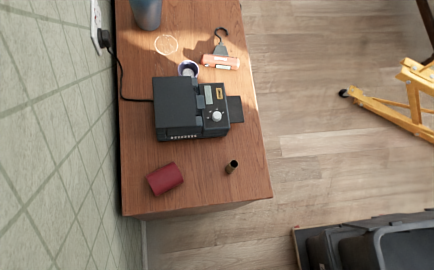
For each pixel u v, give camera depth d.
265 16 2.137
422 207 1.861
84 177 0.587
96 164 0.691
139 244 1.383
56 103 0.468
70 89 0.544
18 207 0.329
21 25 0.373
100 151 0.741
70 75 0.551
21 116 0.351
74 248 0.497
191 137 0.909
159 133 0.842
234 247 1.627
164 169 0.830
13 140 0.329
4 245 0.300
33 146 0.376
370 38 2.214
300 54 2.080
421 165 1.951
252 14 2.124
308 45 2.112
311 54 2.093
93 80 0.729
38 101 0.402
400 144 1.976
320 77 2.046
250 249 1.636
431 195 1.895
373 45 2.198
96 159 0.694
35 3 0.422
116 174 0.932
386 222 1.048
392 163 1.924
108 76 0.934
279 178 1.784
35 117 0.389
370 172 1.882
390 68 2.156
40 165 0.392
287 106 1.941
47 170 0.413
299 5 2.211
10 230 0.311
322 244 1.296
